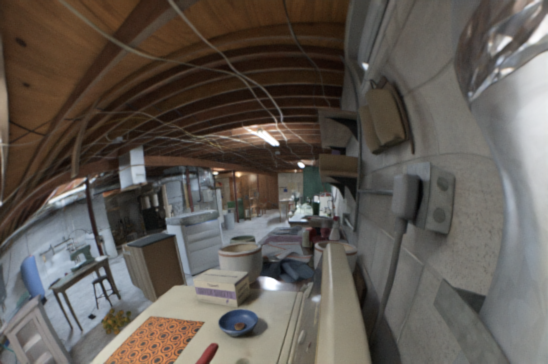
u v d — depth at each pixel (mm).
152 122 1501
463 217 177
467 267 187
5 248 1314
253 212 9105
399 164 368
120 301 2837
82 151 1076
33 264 2667
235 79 905
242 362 481
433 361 268
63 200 2602
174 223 2925
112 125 927
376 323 405
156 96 773
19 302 1205
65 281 1826
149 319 643
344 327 264
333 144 1313
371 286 705
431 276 289
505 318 52
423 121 165
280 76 852
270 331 570
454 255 215
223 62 488
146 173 4644
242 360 487
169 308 697
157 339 556
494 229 118
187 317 644
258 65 581
